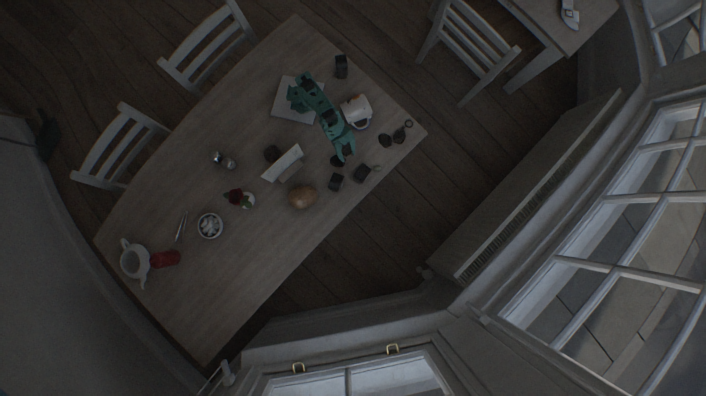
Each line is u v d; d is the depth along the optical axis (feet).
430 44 6.226
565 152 5.111
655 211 3.341
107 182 4.875
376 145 4.780
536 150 6.665
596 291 3.345
